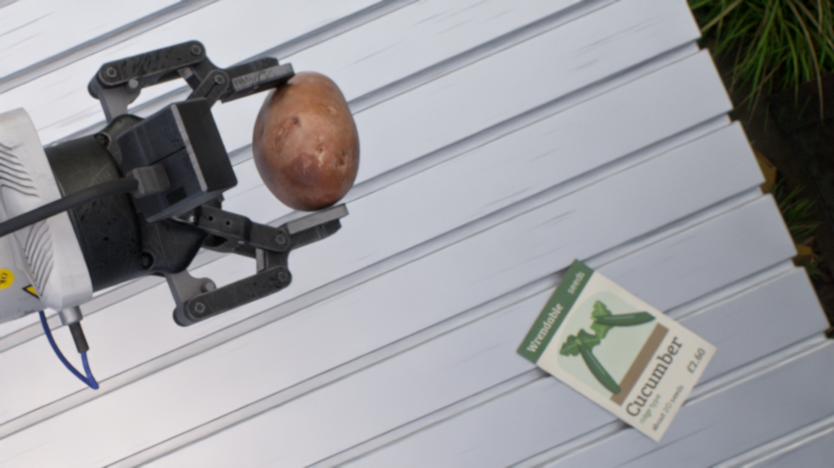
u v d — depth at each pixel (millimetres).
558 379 930
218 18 936
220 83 657
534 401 930
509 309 931
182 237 640
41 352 930
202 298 636
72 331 625
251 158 934
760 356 931
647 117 935
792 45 1657
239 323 943
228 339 943
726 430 930
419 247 944
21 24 936
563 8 936
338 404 930
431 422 941
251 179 933
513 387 942
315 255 932
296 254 932
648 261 932
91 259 606
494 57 936
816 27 1727
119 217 606
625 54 936
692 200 933
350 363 942
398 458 929
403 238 932
